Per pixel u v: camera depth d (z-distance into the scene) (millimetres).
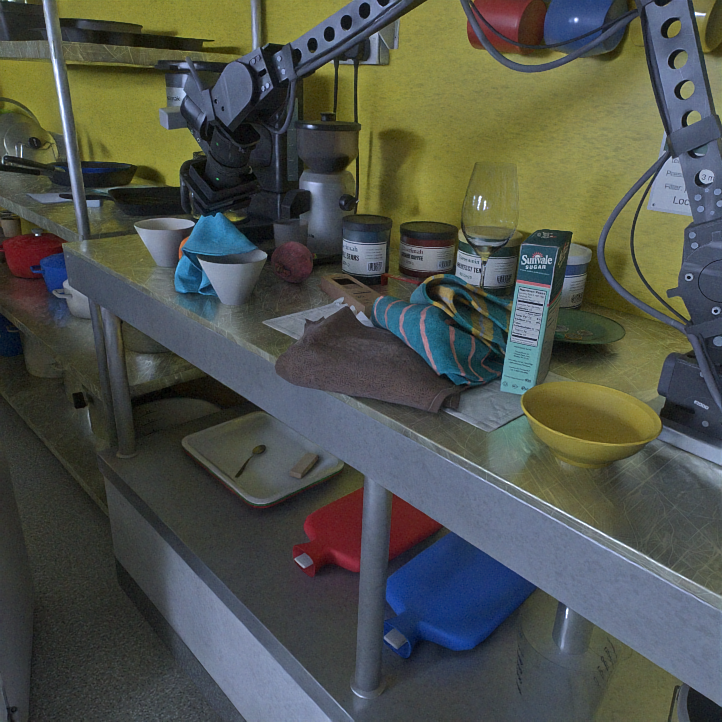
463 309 777
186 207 1292
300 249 1070
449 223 1246
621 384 771
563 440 564
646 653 510
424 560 1139
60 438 2065
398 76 1251
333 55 743
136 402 2026
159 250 1146
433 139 1225
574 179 1035
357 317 940
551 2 911
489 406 701
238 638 1159
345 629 1044
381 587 862
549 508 544
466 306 788
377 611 876
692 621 473
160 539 1342
